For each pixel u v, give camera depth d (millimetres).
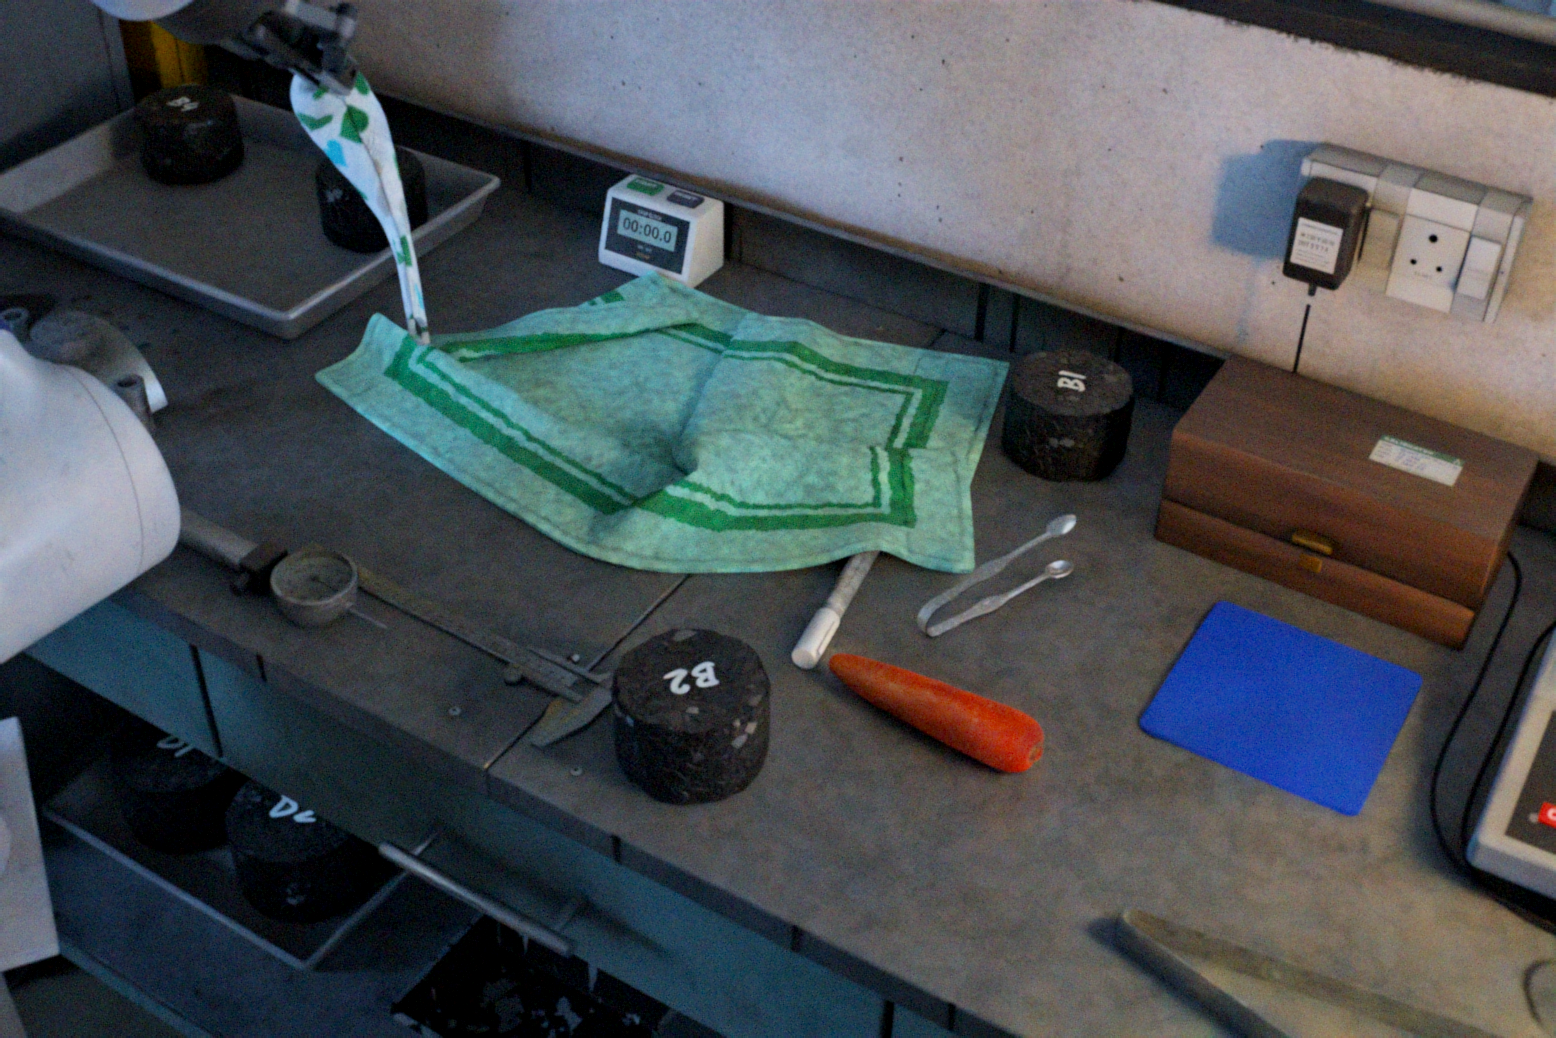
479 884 1249
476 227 1696
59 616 1168
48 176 1724
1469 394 1368
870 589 1285
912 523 1339
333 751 1262
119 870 1910
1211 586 1295
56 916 1858
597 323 1531
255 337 1536
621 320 1532
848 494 1361
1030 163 1472
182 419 1437
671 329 1550
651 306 1562
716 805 1116
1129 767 1149
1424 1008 972
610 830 1099
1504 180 1267
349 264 1634
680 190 1606
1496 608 1281
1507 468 1246
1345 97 1298
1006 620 1261
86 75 1839
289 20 946
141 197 1731
